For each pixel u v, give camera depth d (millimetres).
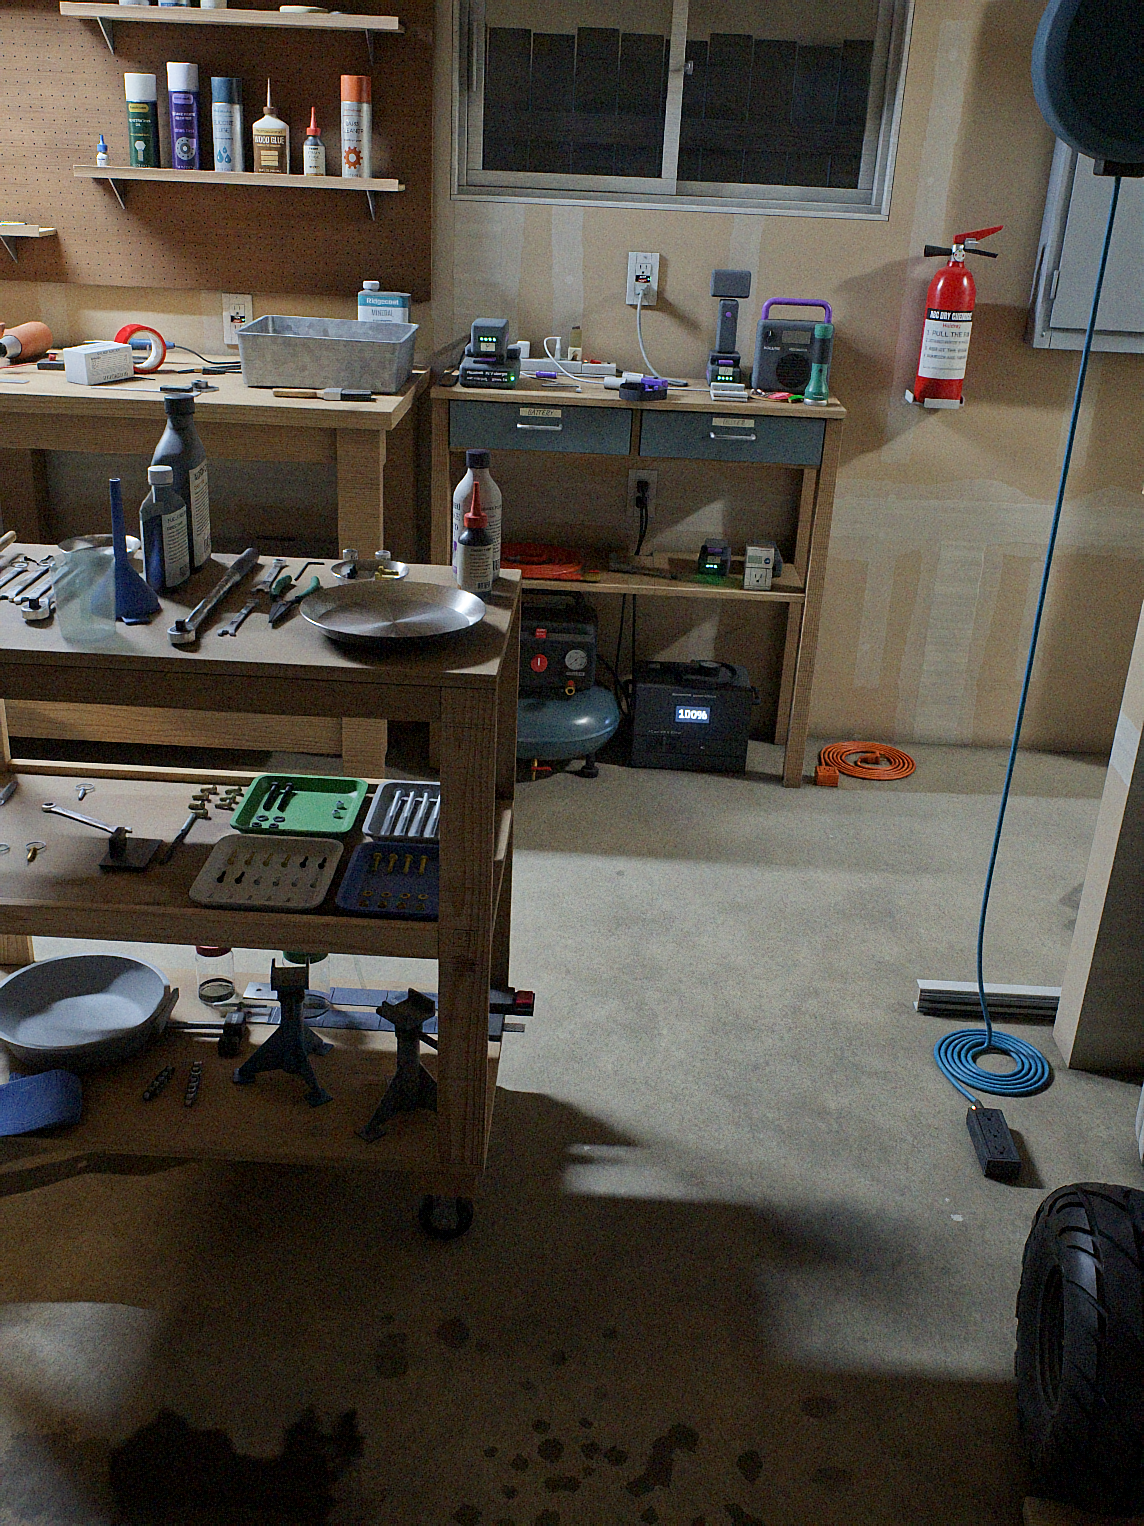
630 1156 2199
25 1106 1967
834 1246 2037
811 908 2941
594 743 3411
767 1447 1717
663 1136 2247
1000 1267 2013
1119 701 3726
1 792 2096
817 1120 2300
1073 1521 1611
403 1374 1794
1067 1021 2479
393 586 1861
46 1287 1901
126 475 3591
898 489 3533
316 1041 2129
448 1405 1753
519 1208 2082
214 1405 1738
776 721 3713
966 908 2970
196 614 1743
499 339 3125
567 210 3309
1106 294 3236
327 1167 2145
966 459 3498
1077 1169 2216
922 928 2885
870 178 3337
